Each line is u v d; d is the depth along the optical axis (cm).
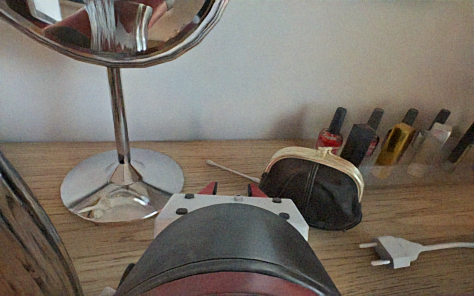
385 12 37.0
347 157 35.2
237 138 42.5
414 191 38.3
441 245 30.4
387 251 27.4
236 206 11.2
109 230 26.0
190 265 6.9
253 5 32.3
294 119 43.2
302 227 14.4
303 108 42.4
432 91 47.2
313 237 29.0
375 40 39.0
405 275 27.2
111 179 28.8
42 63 30.4
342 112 37.2
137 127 37.2
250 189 26.4
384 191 37.3
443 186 40.4
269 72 37.5
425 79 45.3
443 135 36.7
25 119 33.2
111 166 29.6
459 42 42.9
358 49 39.1
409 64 42.8
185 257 7.4
